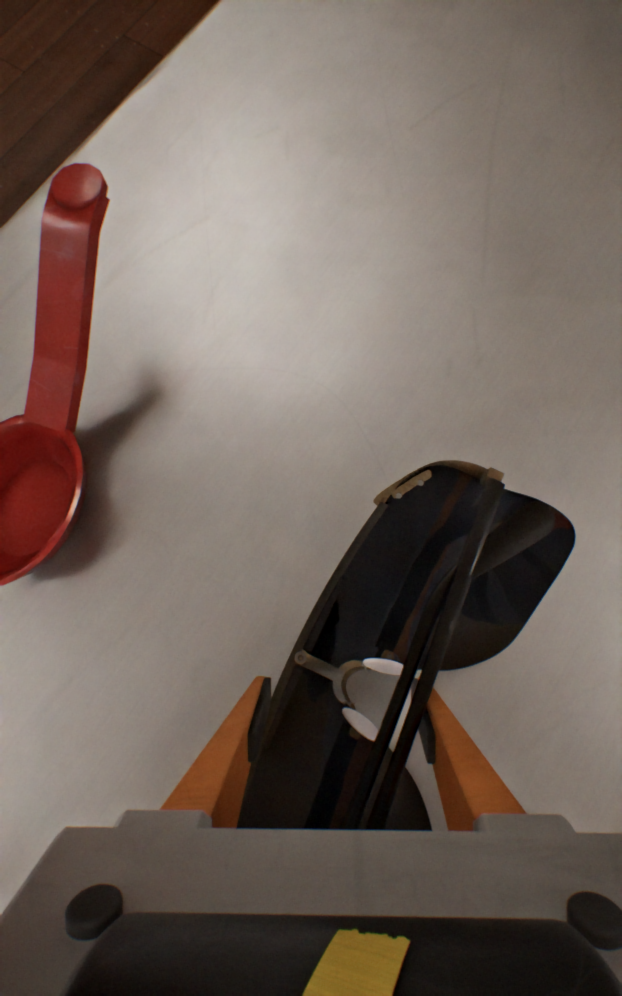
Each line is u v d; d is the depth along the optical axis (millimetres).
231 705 180
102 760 176
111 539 194
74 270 168
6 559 187
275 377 209
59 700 181
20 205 1238
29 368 210
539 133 237
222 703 180
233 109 241
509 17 253
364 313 216
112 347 213
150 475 200
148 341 213
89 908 63
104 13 1378
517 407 206
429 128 238
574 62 246
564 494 197
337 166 233
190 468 200
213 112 240
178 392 208
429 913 64
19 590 190
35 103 1309
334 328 214
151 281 220
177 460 201
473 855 73
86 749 177
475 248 223
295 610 188
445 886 68
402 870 71
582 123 238
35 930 63
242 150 235
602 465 200
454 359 211
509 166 233
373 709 180
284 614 187
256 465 201
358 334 213
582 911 62
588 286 218
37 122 1295
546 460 201
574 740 177
